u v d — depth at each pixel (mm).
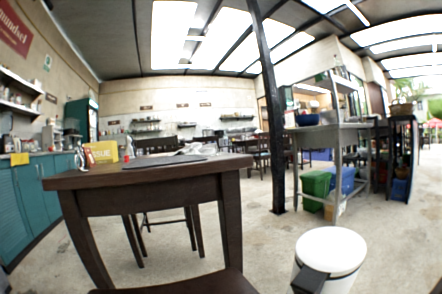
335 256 340
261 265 873
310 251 403
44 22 1008
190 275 836
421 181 1048
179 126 5570
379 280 377
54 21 1312
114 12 1934
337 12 1947
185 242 1234
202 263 957
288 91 4791
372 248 647
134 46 3285
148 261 958
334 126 1054
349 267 279
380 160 1332
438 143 2406
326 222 1195
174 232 1406
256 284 713
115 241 1174
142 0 1882
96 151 525
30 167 887
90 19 1825
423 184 954
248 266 884
